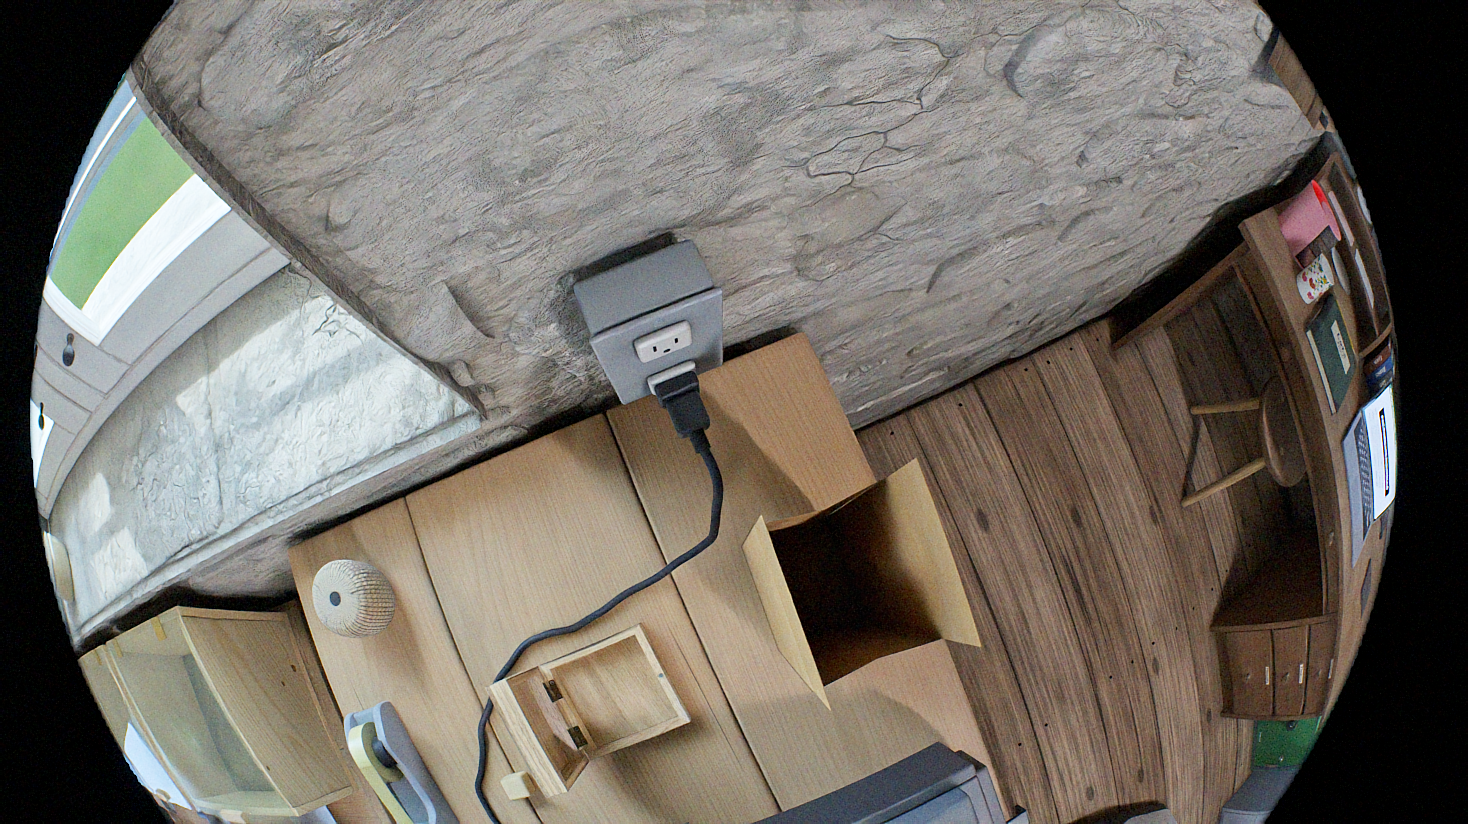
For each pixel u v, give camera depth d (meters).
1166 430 1.536
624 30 0.217
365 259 0.275
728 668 0.552
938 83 0.318
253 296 0.566
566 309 0.429
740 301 0.527
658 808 0.517
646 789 0.522
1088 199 0.606
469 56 0.198
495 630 0.560
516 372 0.500
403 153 0.228
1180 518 1.470
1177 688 1.340
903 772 0.487
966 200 0.498
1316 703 0.690
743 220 0.421
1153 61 0.341
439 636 0.558
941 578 0.314
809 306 0.619
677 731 0.537
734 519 0.585
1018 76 0.331
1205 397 1.557
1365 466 0.709
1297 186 0.978
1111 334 1.608
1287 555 1.293
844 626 0.538
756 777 0.525
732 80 0.266
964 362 1.334
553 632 0.553
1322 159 0.763
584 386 0.586
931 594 0.338
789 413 0.608
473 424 0.530
